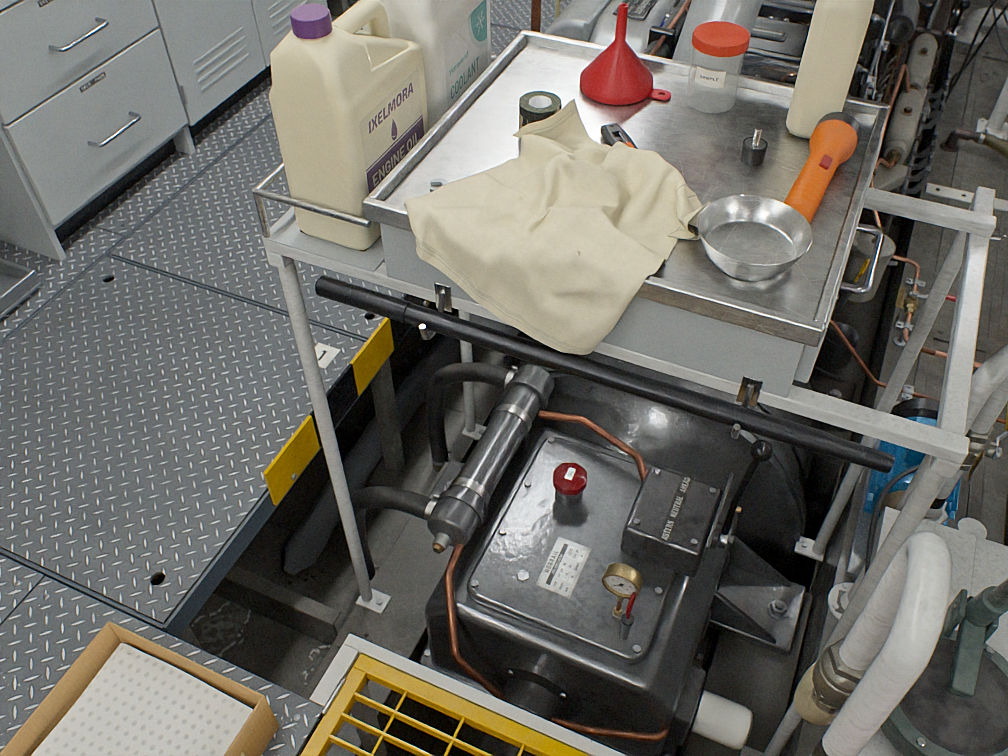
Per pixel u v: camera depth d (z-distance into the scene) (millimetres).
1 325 1938
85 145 2022
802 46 1692
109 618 1461
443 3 1127
